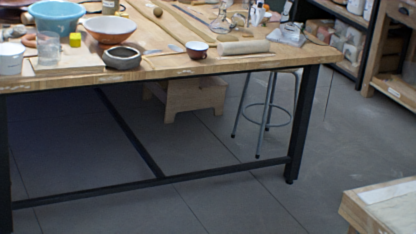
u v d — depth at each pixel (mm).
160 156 3478
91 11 3152
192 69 2610
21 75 2322
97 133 3643
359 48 4623
